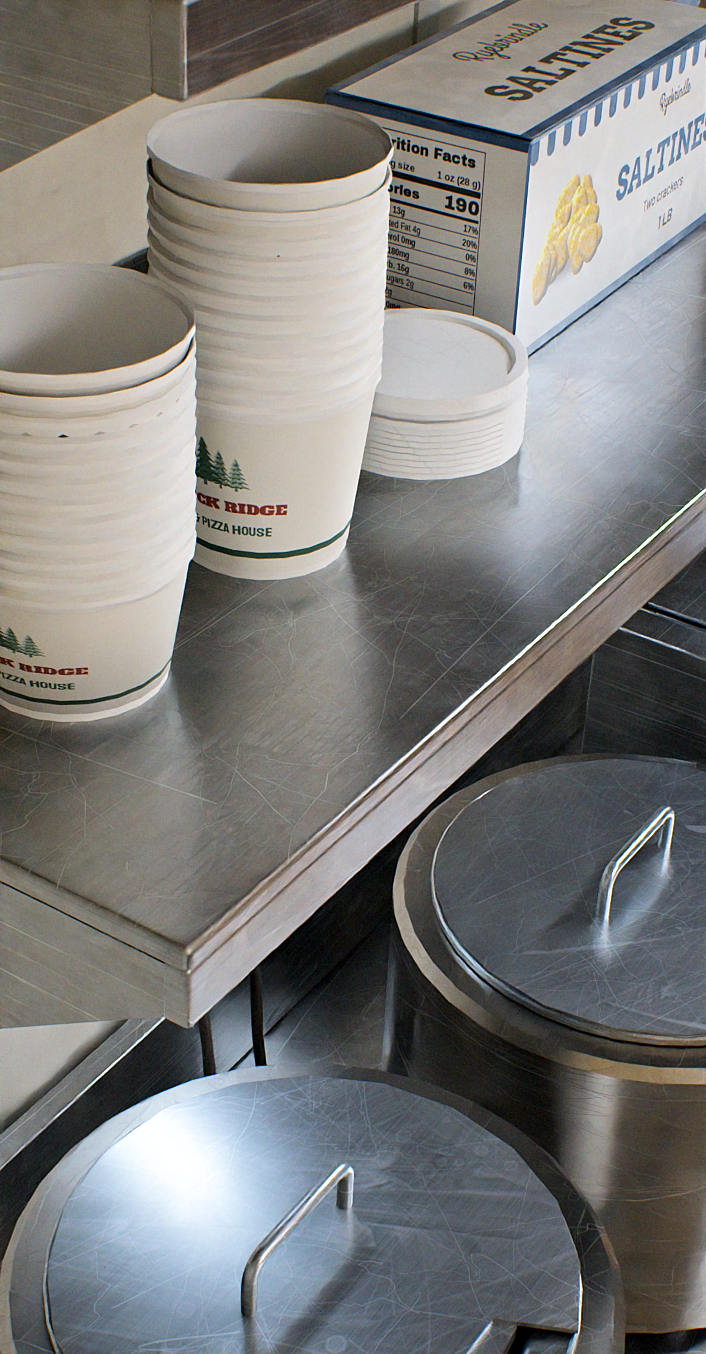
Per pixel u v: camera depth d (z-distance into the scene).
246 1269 0.973
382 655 0.865
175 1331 0.976
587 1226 1.048
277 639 0.872
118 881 0.740
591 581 0.919
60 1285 0.996
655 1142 1.165
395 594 0.904
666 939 1.216
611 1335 0.994
